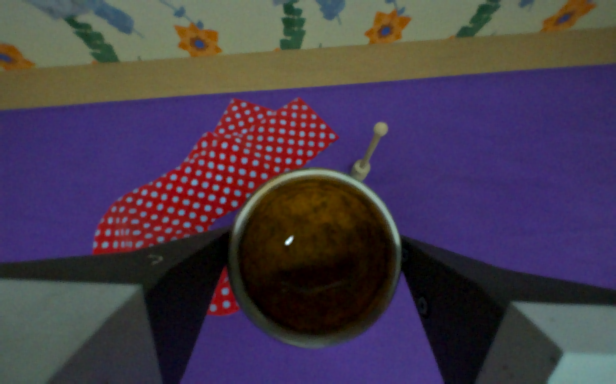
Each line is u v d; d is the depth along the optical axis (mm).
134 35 333
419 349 252
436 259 75
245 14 320
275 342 254
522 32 387
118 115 339
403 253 98
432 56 373
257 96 349
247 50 372
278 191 100
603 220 294
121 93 352
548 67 367
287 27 342
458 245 284
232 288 89
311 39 364
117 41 339
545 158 319
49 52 345
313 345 85
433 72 364
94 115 339
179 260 61
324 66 367
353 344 253
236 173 299
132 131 332
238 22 329
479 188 306
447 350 67
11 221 293
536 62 370
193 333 71
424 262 82
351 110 342
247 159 297
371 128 333
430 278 78
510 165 316
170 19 317
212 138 309
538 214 296
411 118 338
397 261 91
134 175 312
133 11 303
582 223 292
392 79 360
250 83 357
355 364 248
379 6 326
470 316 59
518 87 354
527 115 340
